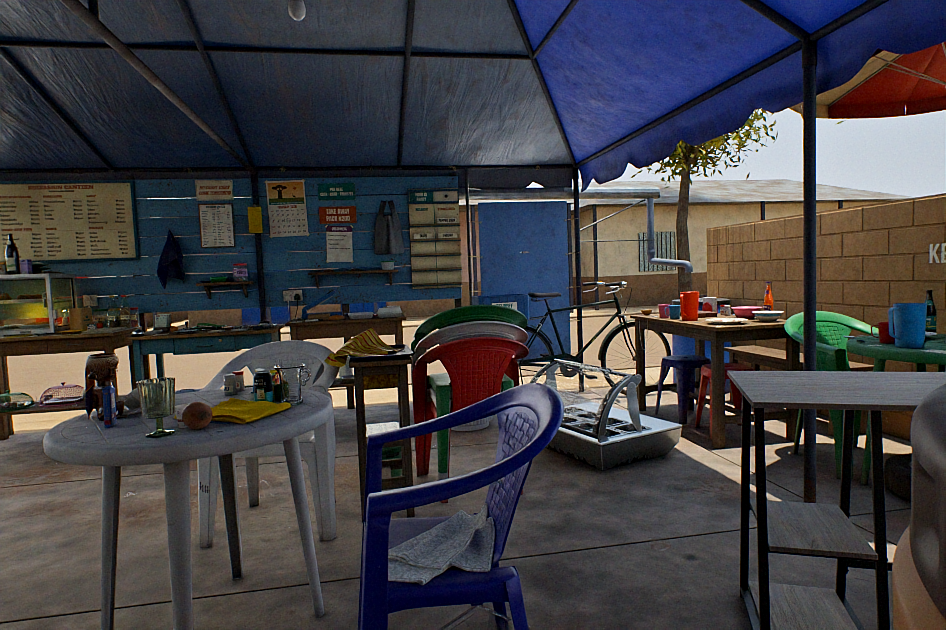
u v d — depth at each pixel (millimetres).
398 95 3949
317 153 4527
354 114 4028
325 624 1896
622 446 3161
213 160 4545
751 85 2880
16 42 3150
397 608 1280
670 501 2779
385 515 1191
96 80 3482
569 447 3378
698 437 3796
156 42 3259
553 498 2873
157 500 3056
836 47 2359
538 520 2625
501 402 1684
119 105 3719
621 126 4042
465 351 2802
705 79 3073
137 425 1692
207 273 4732
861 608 1868
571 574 2147
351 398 5021
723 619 1839
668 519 2582
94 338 4127
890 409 1423
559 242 5223
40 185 4470
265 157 4583
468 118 4239
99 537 2629
